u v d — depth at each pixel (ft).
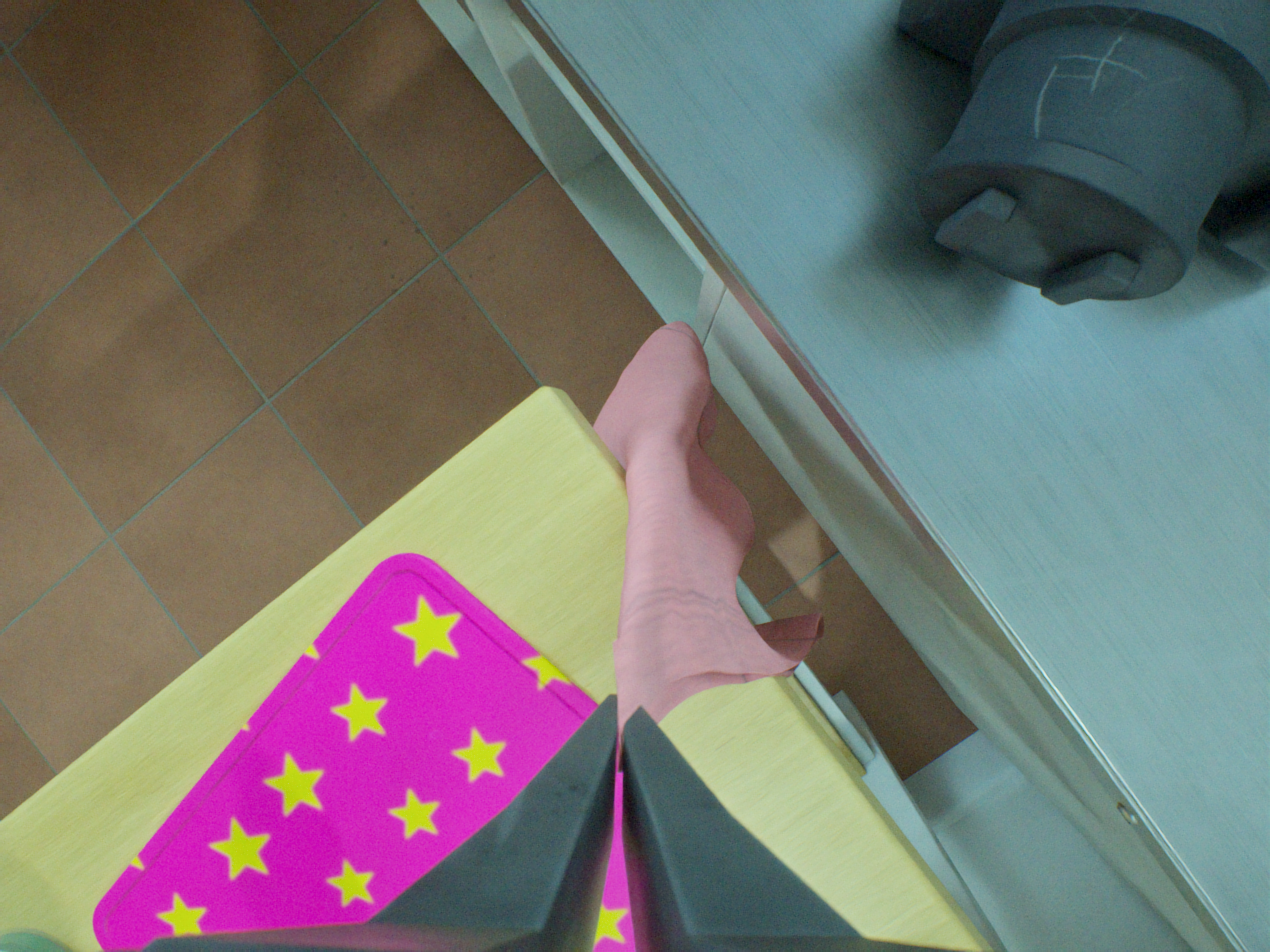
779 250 0.531
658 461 0.665
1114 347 0.518
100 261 3.307
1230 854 0.537
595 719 0.354
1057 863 2.349
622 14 0.527
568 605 0.698
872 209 0.524
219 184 3.235
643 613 0.449
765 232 0.531
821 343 0.534
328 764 0.721
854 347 0.532
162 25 3.202
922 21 0.480
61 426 3.383
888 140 0.519
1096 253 0.400
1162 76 0.340
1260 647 0.525
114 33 3.222
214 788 0.734
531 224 3.141
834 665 3.180
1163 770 0.537
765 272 0.533
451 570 0.704
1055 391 0.523
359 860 0.727
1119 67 0.346
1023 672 0.581
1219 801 0.535
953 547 0.537
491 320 3.190
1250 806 0.534
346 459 3.283
